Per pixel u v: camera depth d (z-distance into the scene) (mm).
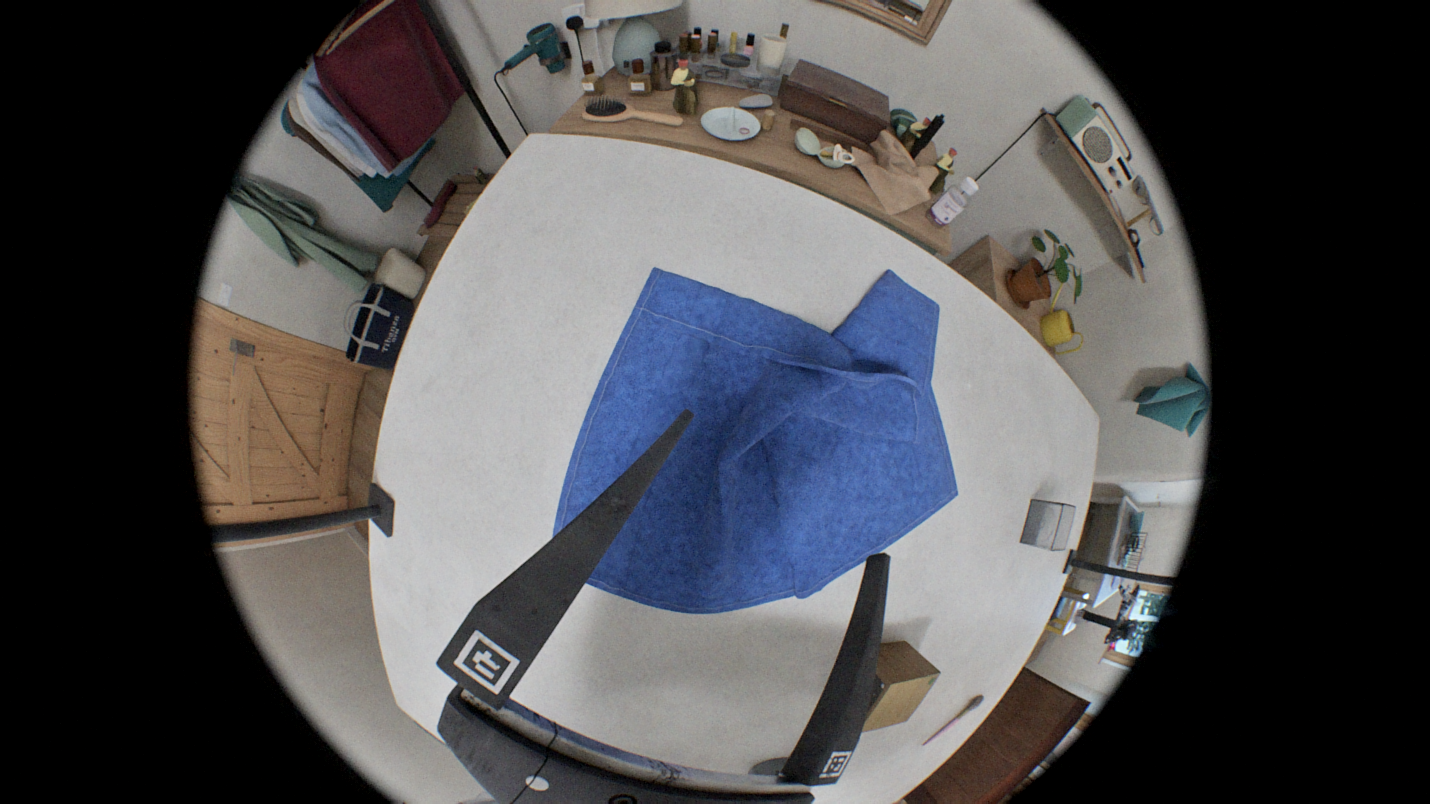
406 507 283
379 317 1003
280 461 520
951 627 278
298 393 669
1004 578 287
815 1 285
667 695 265
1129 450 252
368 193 653
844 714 64
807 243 338
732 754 247
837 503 297
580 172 345
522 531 289
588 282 324
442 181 1203
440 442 297
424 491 287
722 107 473
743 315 314
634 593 281
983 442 314
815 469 294
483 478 294
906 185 429
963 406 319
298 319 566
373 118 301
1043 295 537
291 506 556
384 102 293
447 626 262
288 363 567
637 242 332
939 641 275
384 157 435
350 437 1116
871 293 317
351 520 208
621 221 335
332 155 314
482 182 1154
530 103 770
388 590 260
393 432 294
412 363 307
